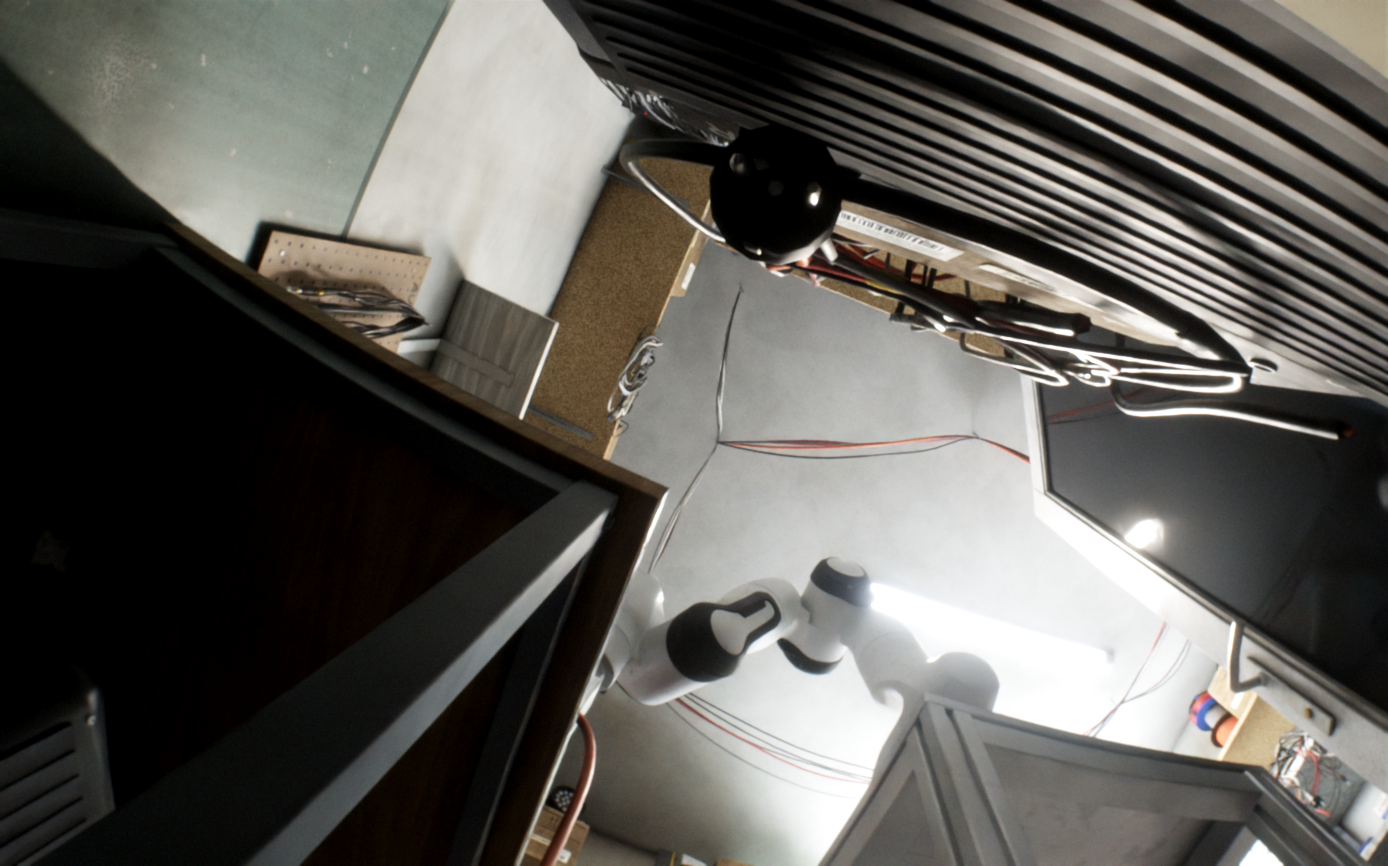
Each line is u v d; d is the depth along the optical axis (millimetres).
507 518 485
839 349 2327
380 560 480
